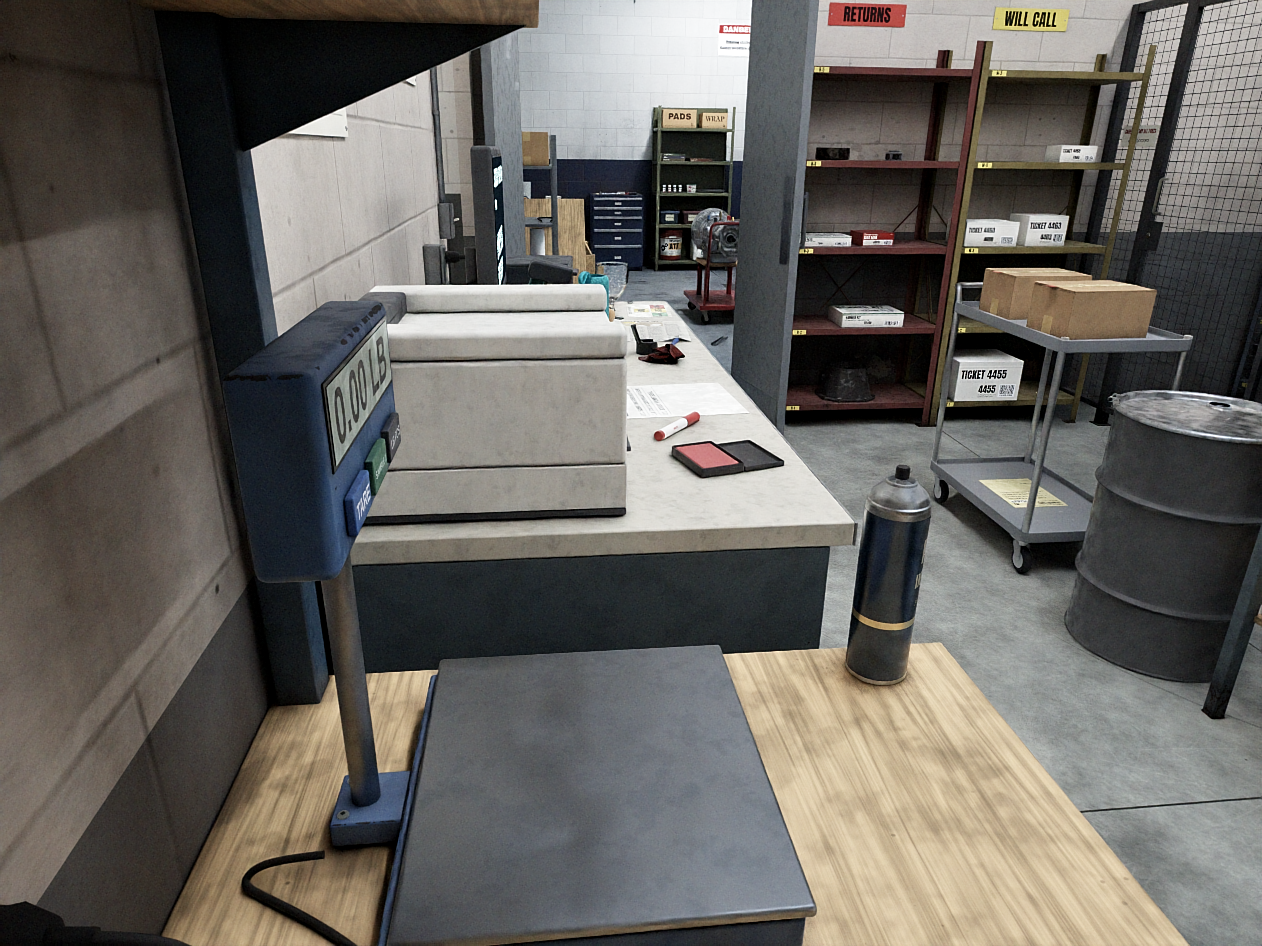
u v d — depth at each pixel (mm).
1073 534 2875
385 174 1616
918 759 788
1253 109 4476
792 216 3802
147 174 627
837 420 4600
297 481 464
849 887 650
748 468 1242
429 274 2124
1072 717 2190
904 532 829
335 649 630
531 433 1029
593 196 9841
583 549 1051
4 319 454
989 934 612
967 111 3930
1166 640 2316
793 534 1076
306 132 1047
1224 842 1796
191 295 699
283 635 825
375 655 1075
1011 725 2157
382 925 570
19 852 453
